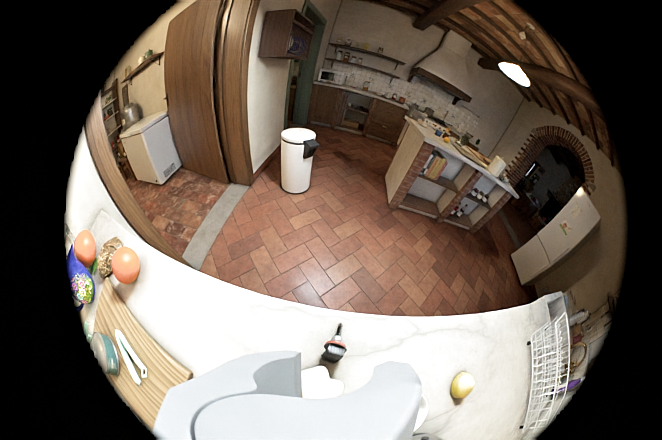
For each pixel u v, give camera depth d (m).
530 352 0.212
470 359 0.214
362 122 3.336
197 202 1.259
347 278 1.229
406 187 1.609
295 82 3.134
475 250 1.831
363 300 1.147
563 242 0.966
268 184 1.630
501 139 2.783
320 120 2.869
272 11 0.414
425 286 1.334
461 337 0.245
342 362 0.193
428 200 2.015
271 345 0.185
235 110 0.923
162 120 0.823
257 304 0.215
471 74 1.893
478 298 1.368
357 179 2.048
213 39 0.374
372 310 1.113
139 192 1.031
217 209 1.282
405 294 1.247
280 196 1.566
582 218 0.618
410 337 0.235
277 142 1.921
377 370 0.068
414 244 1.611
